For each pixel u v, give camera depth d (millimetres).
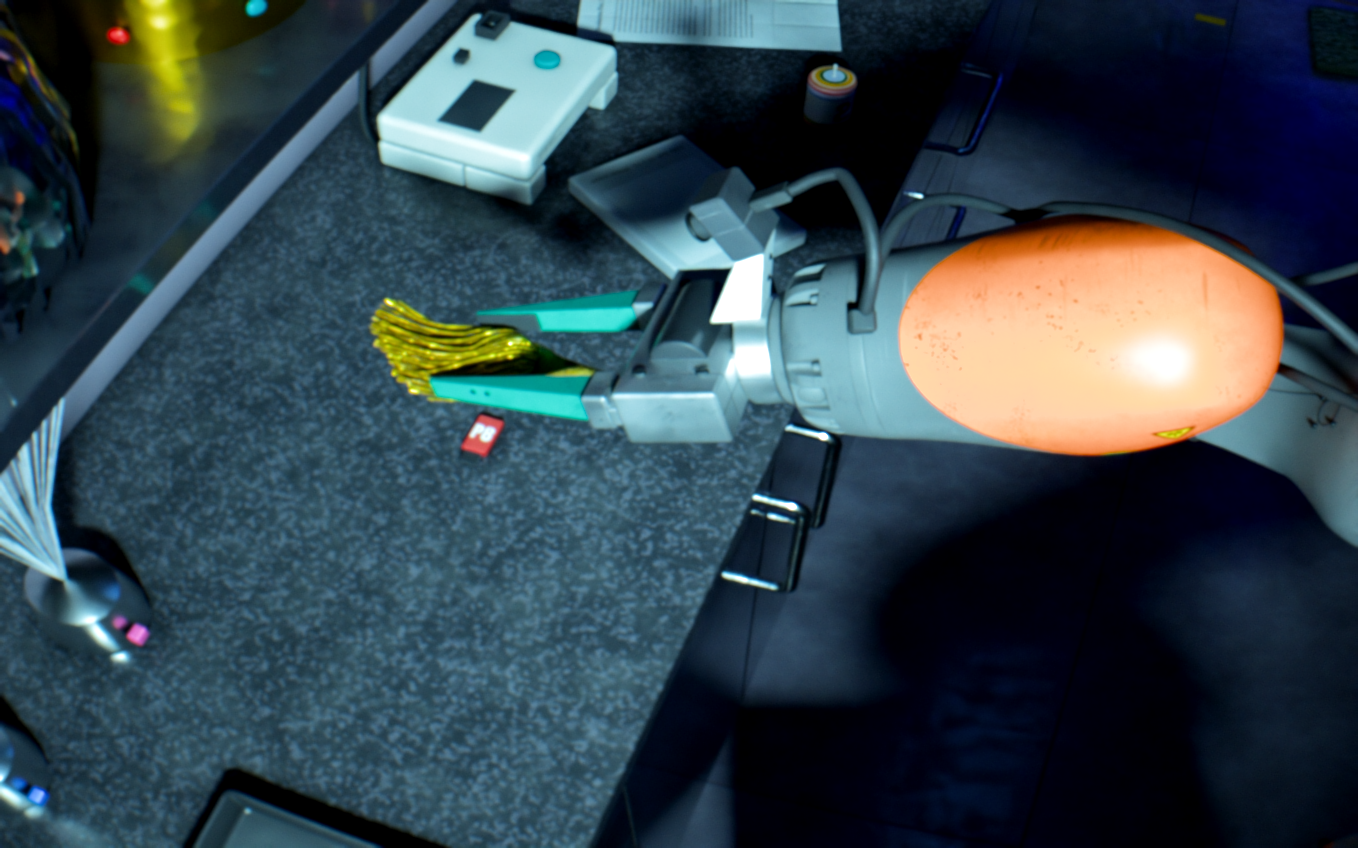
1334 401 610
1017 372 610
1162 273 615
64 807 617
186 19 621
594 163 1247
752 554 1176
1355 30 3153
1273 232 2587
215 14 630
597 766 762
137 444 891
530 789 736
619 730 790
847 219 1243
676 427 628
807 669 1694
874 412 633
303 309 1041
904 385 624
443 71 1221
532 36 1283
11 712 666
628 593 887
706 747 1297
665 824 1147
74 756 655
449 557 880
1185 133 2792
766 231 652
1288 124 2866
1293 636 1844
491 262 1126
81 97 596
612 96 1321
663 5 1458
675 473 984
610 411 629
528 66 1247
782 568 1489
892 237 649
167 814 642
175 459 890
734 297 657
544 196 1202
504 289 1104
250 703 737
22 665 702
